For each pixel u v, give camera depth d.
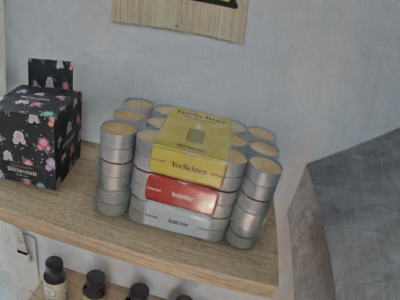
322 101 0.355
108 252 0.355
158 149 0.319
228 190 0.312
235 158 0.308
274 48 0.353
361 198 0.281
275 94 0.382
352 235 0.254
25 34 0.479
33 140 0.390
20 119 0.381
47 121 0.371
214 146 0.319
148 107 0.403
